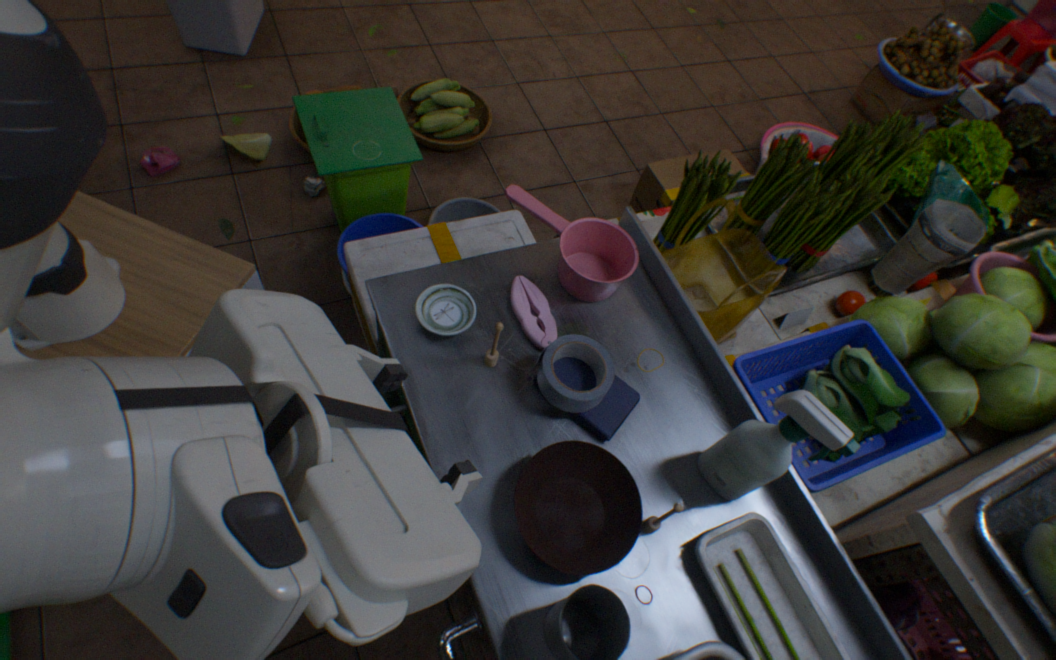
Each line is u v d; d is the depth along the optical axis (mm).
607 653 661
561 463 810
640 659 723
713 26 3050
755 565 811
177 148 1939
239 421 221
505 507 783
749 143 2602
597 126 2445
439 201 2057
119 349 881
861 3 3548
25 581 171
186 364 226
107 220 986
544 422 858
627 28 2871
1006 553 683
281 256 1812
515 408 860
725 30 3055
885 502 1106
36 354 852
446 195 2078
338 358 331
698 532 821
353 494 261
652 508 825
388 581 239
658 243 1476
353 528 247
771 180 1453
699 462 865
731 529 809
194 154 1941
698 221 1366
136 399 195
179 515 196
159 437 195
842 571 800
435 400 840
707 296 1503
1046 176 1852
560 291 986
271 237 1842
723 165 1314
